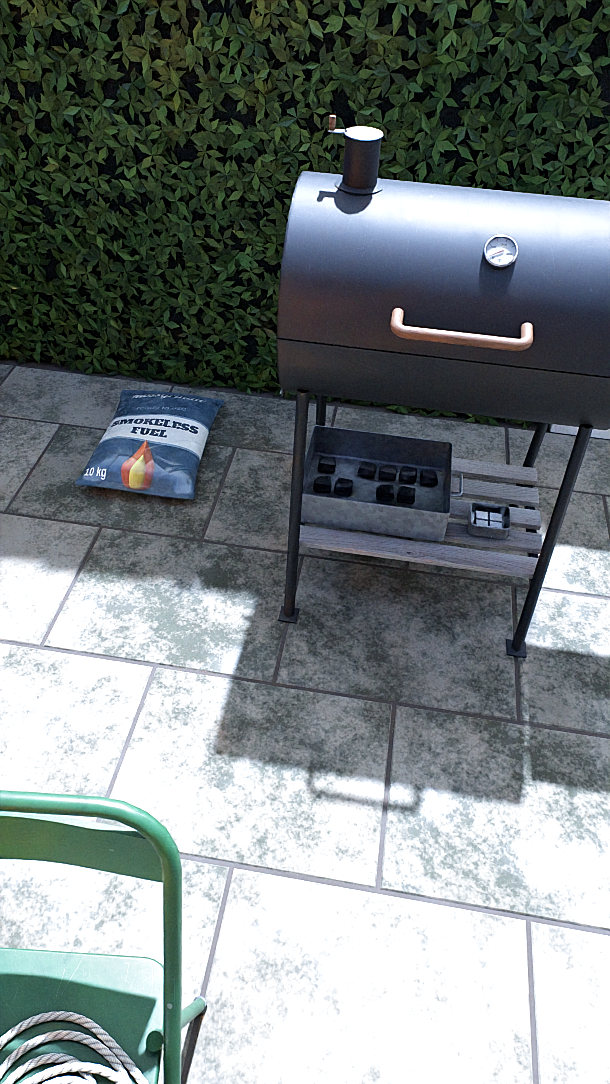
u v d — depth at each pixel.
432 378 1.528
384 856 1.602
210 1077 1.321
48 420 2.614
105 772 1.710
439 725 1.830
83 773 1.706
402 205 1.459
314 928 1.497
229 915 1.507
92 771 1.710
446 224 1.435
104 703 1.835
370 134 1.434
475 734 1.816
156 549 2.203
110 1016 0.985
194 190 2.300
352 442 2.120
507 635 2.031
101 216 2.397
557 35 1.905
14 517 2.272
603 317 1.408
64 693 1.851
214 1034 1.366
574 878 1.586
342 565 2.187
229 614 2.044
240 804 1.670
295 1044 1.360
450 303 1.432
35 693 1.847
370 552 1.908
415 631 2.029
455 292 1.427
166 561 2.171
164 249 2.444
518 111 2.023
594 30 1.894
